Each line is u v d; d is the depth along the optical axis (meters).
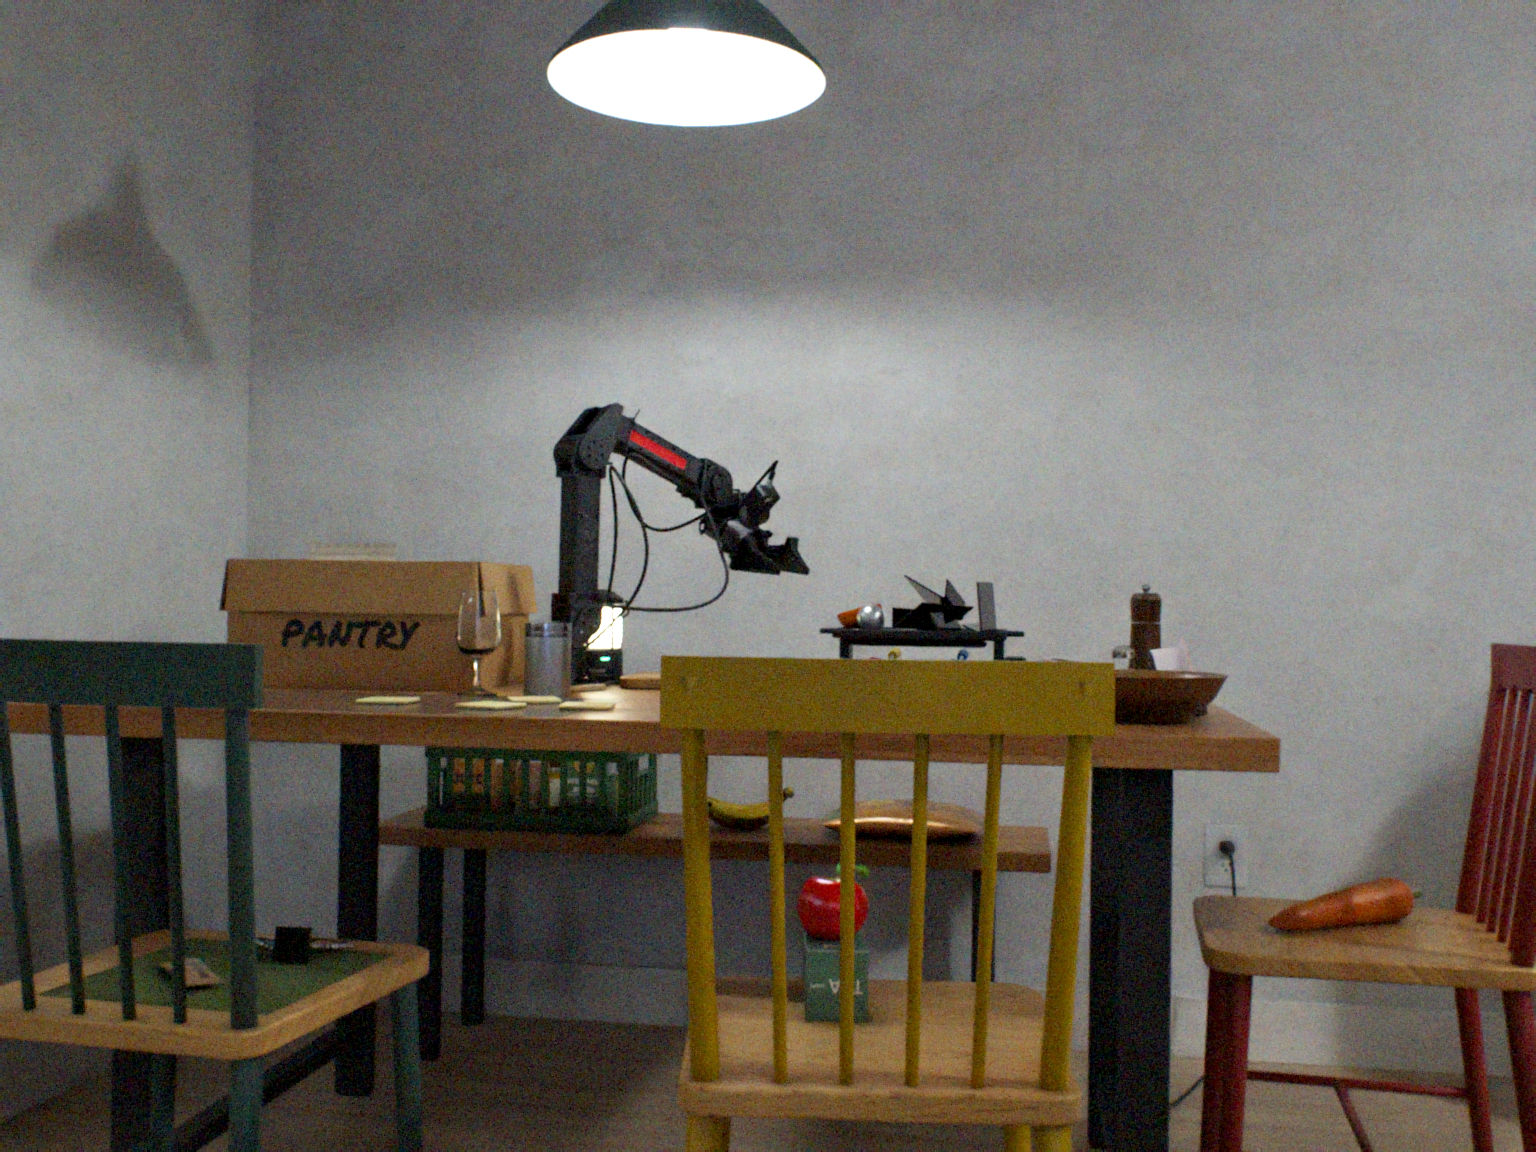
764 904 3.134
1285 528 2.977
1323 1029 2.940
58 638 2.679
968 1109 1.355
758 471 3.148
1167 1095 1.800
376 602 2.306
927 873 3.081
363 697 2.144
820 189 3.135
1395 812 2.938
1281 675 2.975
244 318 3.310
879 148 3.116
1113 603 3.029
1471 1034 2.177
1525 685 2.079
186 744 3.099
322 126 3.314
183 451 3.074
